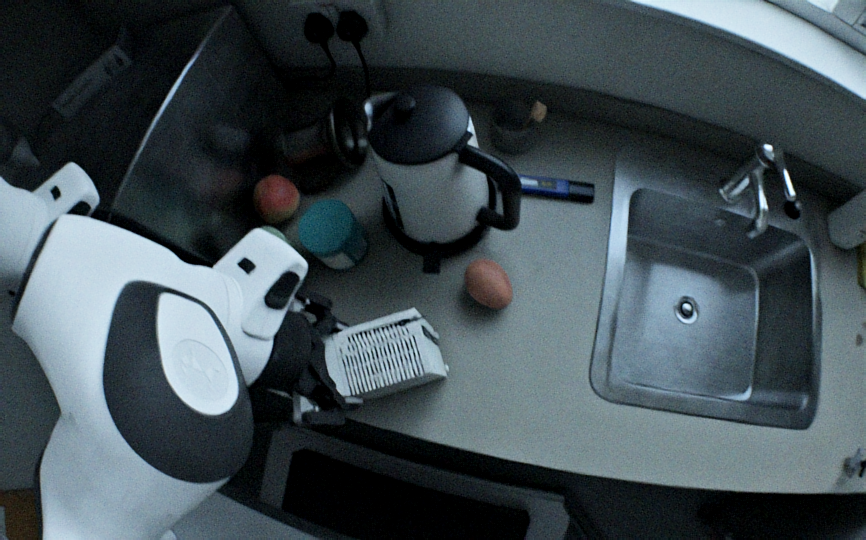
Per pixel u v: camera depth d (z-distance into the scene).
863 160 0.416
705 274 0.699
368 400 0.557
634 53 0.470
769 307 0.626
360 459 1.253
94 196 0.248
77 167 0.249
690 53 0.427
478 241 0.588
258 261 0.269
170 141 0.421
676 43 0.422
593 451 0.502
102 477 0.118
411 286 0.592
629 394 0.511
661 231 0.689
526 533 1.042
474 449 0.523
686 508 1.191
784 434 0.457
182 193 0.469
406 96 0.390
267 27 0.567
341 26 0.490
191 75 0.416
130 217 0.389
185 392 0.142
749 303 0.671
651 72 0.493
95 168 0.383
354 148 0.656
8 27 0.320
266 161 0.644
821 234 0.523
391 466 1.236
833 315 0.486
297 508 1.134
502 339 0.557
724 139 0.543
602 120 0.620
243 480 1.418
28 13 0.349
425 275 0.593
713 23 0.352
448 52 0.579
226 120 0.514
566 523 1.130
